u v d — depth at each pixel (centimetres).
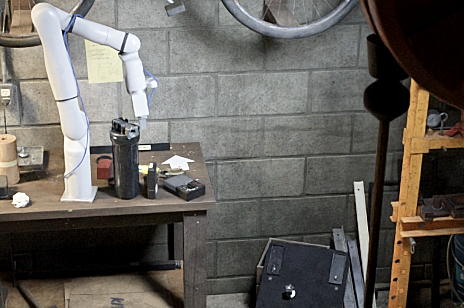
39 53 383.1
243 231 433.5
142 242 427.9
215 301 441.2
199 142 410.0
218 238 433.0
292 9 391.3
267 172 422.2
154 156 396.1
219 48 393.9
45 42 330.9
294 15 392.6
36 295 401.2
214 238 432.7
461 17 69.5
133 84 346.5
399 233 376.9
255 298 444.0
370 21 74.1
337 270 405.0
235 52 395.7
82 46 384.5
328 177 428.1
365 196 435.4
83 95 393.6
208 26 389.5
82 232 421.0
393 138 424.7
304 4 391.2
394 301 402.1
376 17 70.3
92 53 386.1
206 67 396.6
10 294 401.5
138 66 345.8
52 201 358.9
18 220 352.5
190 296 381.9
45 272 411.4
